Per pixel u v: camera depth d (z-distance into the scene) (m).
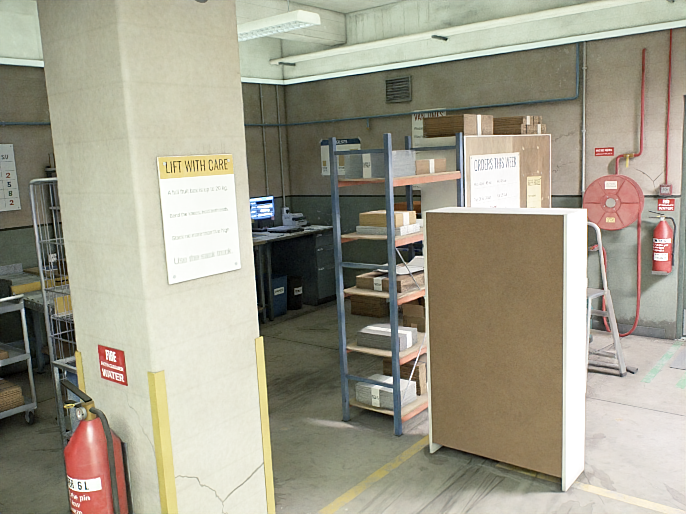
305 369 5.386
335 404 4.599
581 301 3.295
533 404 3.326
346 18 7.312
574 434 3.337
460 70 6.544
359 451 3.854
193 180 1.783
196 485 1.866
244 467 2.012
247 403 2.006
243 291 1.964
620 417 4.145
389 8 6.945
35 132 5.678
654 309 5.741
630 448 3.721
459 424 3.626
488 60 6.343
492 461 3.650
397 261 7.393
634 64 5.534
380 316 6.933
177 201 1.745
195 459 1.857
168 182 1.719
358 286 4.247
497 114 6.371
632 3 5.380
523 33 6.087
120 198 1.701
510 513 3.124
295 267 7.750
